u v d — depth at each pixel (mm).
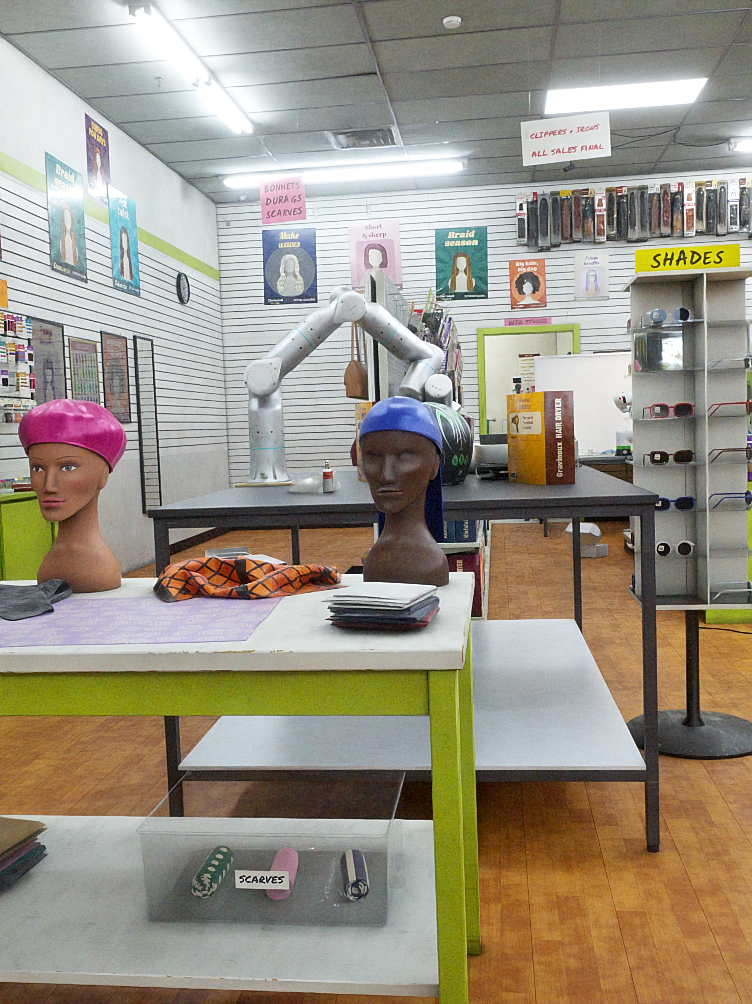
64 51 6419
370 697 1382
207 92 7112
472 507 2464
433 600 1531
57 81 6919
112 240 7825
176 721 2611
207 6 5814
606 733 2745
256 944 1566
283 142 8653
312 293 10776
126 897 1742
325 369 10841
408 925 1607
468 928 2043
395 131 8439
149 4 5668
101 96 7306
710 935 2089
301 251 10754
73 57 6527
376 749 2683
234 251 10846
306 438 10916
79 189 7222
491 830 2670
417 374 3532
